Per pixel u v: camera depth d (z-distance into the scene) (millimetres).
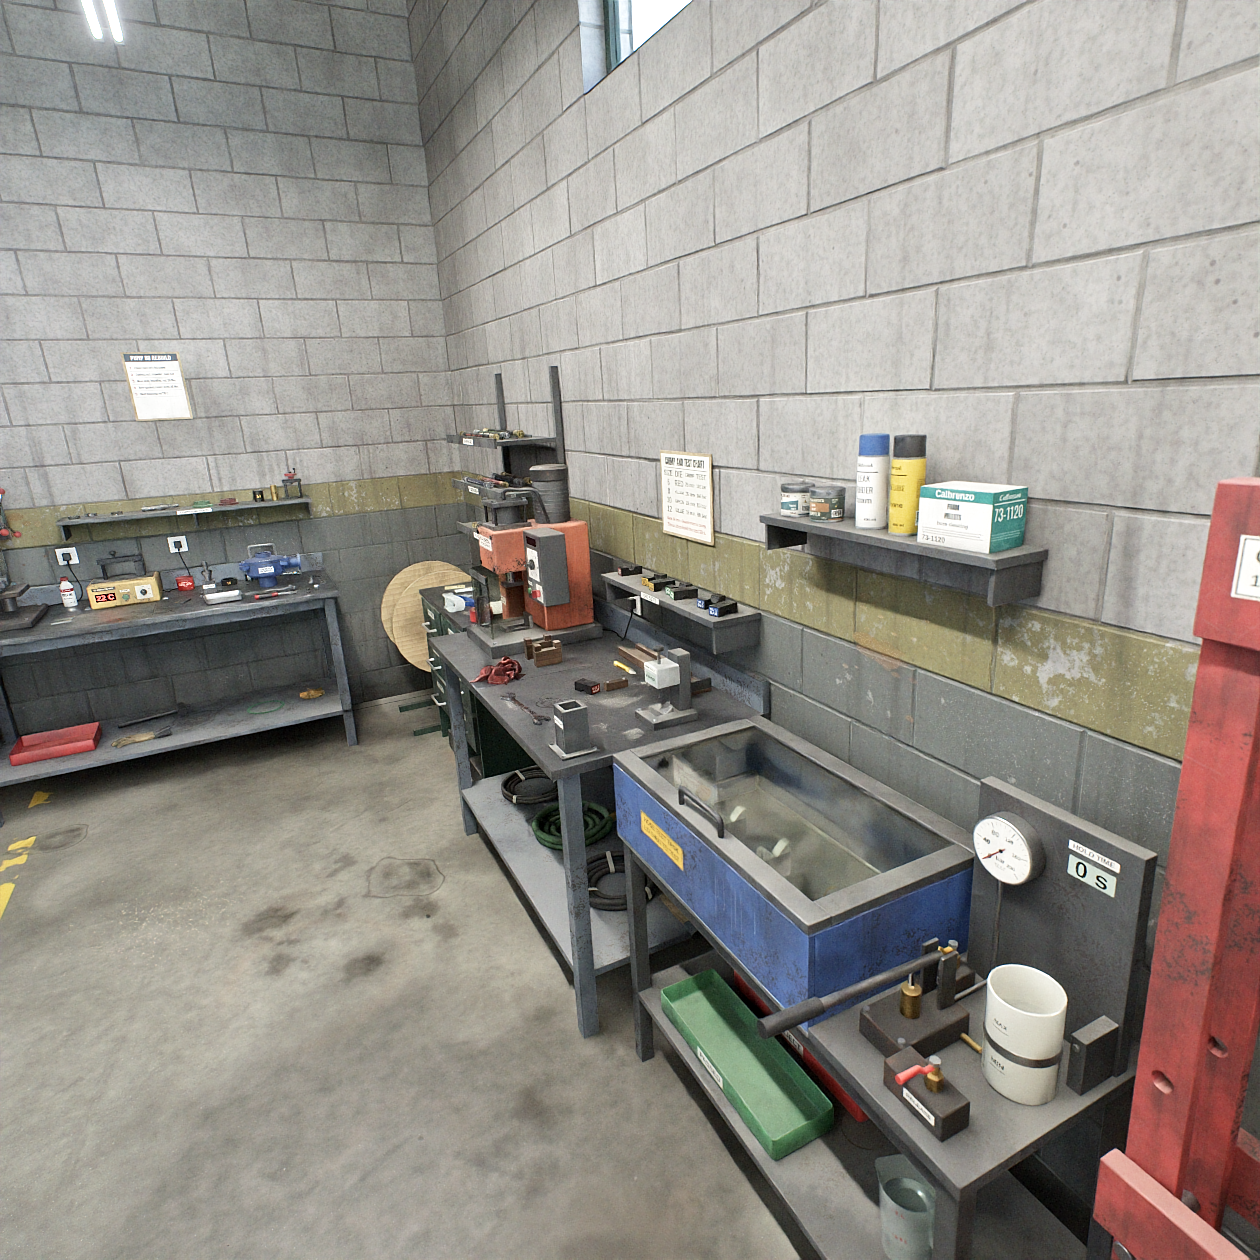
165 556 4376
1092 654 1404
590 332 2988
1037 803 1336
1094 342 1308
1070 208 1308
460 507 5051
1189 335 1184
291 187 4249
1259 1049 1279
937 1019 1350
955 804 1753
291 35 4104
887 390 1722
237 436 4398
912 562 1740
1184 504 1229
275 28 4068
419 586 4363
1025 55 1334
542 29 2906
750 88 1952
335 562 4785
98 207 3915
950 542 1488
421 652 4455
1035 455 1434
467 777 3385
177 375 4201
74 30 3737
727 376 2244
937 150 1510
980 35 1399
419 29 4179
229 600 4012
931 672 1753
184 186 4043
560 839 2882
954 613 1662
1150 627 1306
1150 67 1175
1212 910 877
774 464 2120
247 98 4079
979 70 1411
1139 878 1186
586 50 2680
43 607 3984
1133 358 1262
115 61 3824
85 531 4186
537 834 2934
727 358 2229
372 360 4618
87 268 3945
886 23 1569
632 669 2705
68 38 3734
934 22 1475
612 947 2384
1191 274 1169
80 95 3794
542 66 2966
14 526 4050
